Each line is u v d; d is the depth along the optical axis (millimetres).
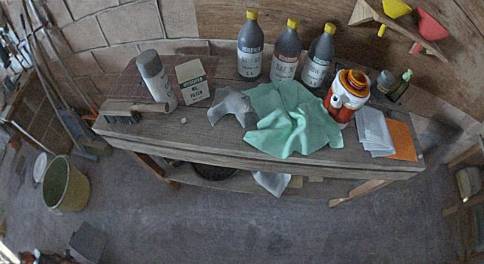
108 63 795
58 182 937
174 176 969
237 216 1161
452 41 355
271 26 568
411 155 499
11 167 952
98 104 1167
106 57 755
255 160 509
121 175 1221
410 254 963
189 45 720
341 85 419
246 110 468
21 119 601
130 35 655
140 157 709
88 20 536
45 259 529
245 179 990
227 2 503
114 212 1068
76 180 940
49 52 630
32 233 722
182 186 1235
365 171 508
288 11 510
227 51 744
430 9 318
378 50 549
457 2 224
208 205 1184
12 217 664
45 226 824
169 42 704
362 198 1243
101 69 825
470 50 322
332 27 416
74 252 694
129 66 640
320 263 1009
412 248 987
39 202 912
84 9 478
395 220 1135
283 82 561
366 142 506
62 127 1121
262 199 1229
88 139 1148
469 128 787
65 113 1014
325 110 500
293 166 514
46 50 608
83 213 1005
